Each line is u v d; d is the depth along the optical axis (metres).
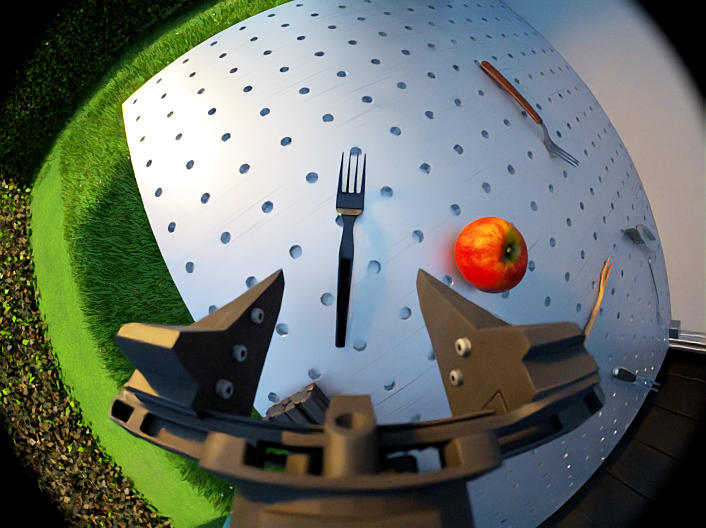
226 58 0.225
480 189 0.228
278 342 0.209
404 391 0.212
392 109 0.229
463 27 0.249
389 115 0.228
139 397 0.051
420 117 0.230
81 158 1.011
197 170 0.215
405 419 0.210
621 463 0.234
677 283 0.222
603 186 0.245
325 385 0.209
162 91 0.218
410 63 0.236
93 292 0.939
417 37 0.241
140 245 1.023
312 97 0.226
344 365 0.211
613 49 0.146
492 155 0.232
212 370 0.063
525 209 0.230
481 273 0.174
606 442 0.221
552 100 0.249
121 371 0.923
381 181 0.223
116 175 1.034
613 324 0.232
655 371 0.238
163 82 0.219
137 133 0.213
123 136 1.041
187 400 0.050
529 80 0.248
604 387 0.225
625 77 0.164
